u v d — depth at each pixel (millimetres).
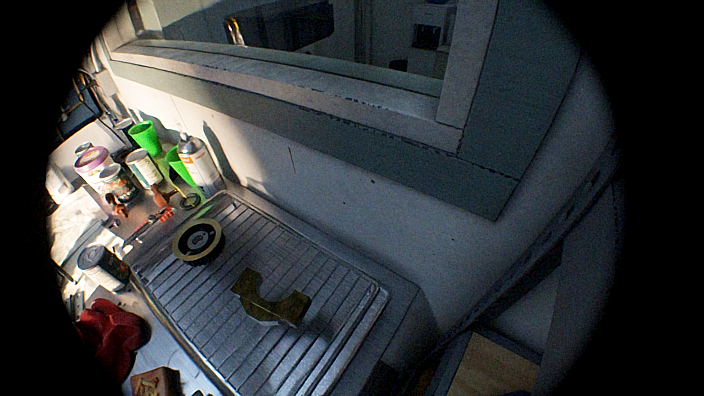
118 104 1059
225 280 495
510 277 286
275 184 568
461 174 262
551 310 311
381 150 307
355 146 329
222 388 363
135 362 390
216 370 335
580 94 159
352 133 317
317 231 569
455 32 185
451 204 306
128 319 418
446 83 216
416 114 258
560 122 181
